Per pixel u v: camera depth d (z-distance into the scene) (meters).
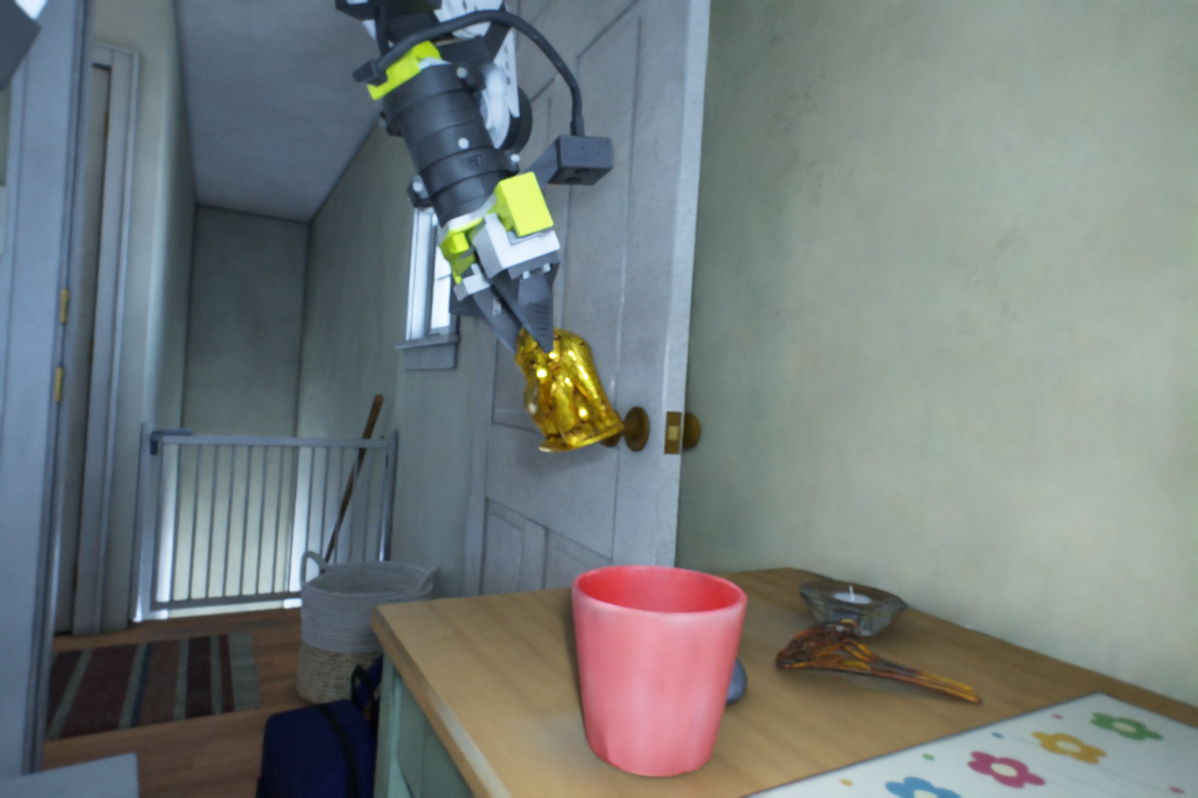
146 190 2.536
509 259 0.420
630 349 0.964
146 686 2.086
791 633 0.646
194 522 2.658
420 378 2.744
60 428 1.249
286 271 6.444
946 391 0.776
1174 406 0.593
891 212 0.854
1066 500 0.663
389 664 0.622
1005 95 0.738
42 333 1.188
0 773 1.177
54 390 1.214
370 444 2.966
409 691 0.589
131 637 2.468
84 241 2.452
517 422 1.362
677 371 0.888
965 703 0.513
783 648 0.604
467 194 0.453
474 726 0.429
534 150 1.355
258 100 3.693
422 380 2.716
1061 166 0.685
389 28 0.449
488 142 0.465
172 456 5.059
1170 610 0.588
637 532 0.918
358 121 3.895
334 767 1.000
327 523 4.566
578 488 1.084
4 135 1.172
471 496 1.574
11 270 1.162
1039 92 0.708
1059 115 0.689
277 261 6.404
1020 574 0.695
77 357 2.451
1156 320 0.608
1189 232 0.592
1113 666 0.621
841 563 0.889
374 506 3.343
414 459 2.751
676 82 0.899
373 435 3.462
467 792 0.453
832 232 0.935
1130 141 0.634
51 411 1.212
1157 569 0.597
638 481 0.923
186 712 1.943
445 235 0.464
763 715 0.470
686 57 0.884
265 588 6.430
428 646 0.555
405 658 0.536
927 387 0.797
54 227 1.192
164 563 4.987
